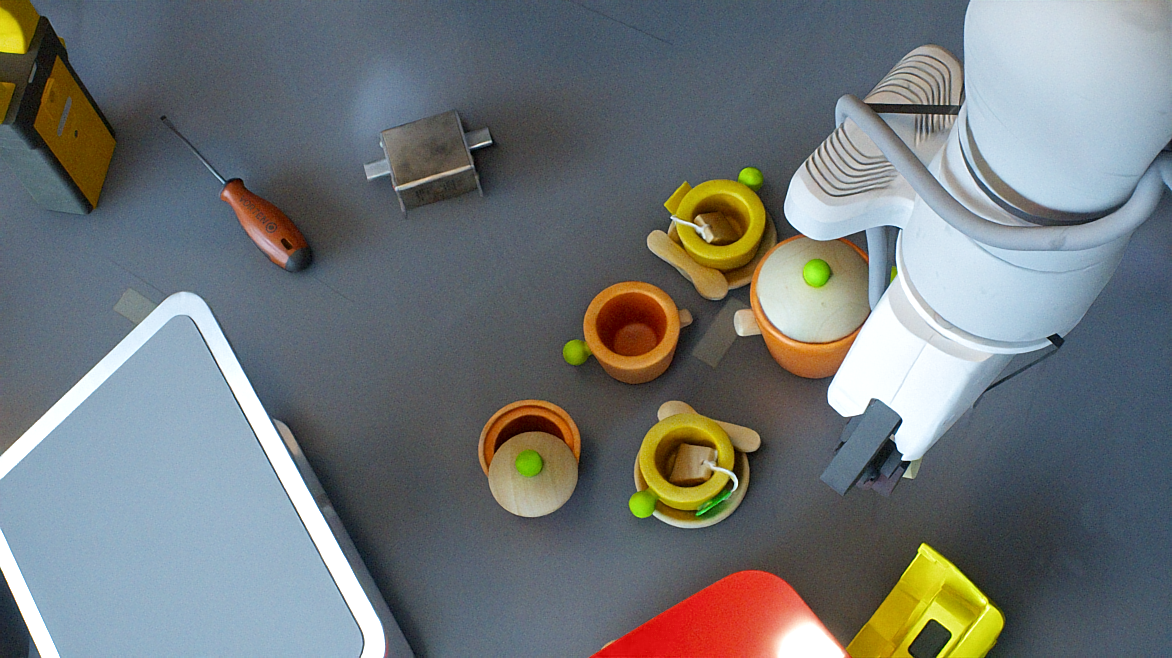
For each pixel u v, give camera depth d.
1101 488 1.006
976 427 1.026
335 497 1.039
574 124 1.125
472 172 1.091
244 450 0.904
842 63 1.127
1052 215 0.556
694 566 1.006
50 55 1.039
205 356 0.923
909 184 0.637
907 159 0.595
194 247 1.112
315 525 0.879
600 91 1.133
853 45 1.132
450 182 1.093
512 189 1.110
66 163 1.079
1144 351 1.036
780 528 1.011
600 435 1.042
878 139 0.608
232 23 1.175
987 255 0.594
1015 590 0.987
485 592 1.010
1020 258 0.585
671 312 1.025
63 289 1.107
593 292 1.078
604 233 1.093
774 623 0.945
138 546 0.930
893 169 0.641
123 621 0.929
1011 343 0.643
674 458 1.014
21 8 1.011
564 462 0.978
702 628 0.953
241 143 1.139
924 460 1.020
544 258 1.090
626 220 1.096
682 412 1.025
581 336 1.067
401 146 1.094
